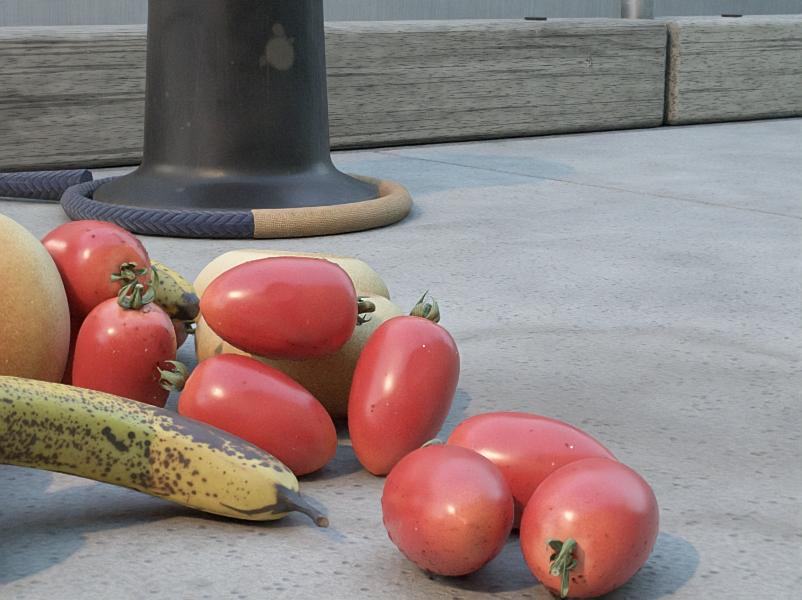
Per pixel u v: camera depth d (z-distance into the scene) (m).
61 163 1.800
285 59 1.439
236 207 1.404
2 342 0.750
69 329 0.778
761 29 2.464
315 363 0.787
